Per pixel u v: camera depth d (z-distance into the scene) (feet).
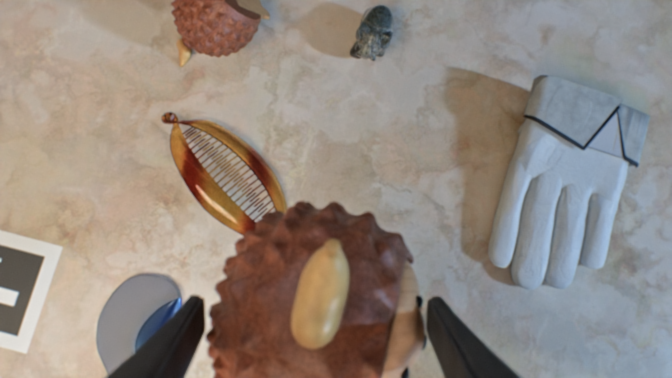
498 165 1.483
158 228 1.389
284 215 0.486
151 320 1.326
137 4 1.473
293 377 0.402
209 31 1.279
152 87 1.443
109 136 1.415
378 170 1.456
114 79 1.438
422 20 1.530
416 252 1.431
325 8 1.513
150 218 1.391
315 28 1.502
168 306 1.337
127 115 1.426
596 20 1.572
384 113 1.481
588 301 1.446
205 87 1.453
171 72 1.453
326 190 1.437
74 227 1.374
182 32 1.309
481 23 1.542
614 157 1.399
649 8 1.591
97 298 1.352
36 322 1.332
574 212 1.402
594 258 1.416
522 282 1.392
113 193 1.394
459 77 1.513
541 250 1.391
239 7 1.286
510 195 1.400
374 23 1.394
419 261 1.428
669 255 1.483
